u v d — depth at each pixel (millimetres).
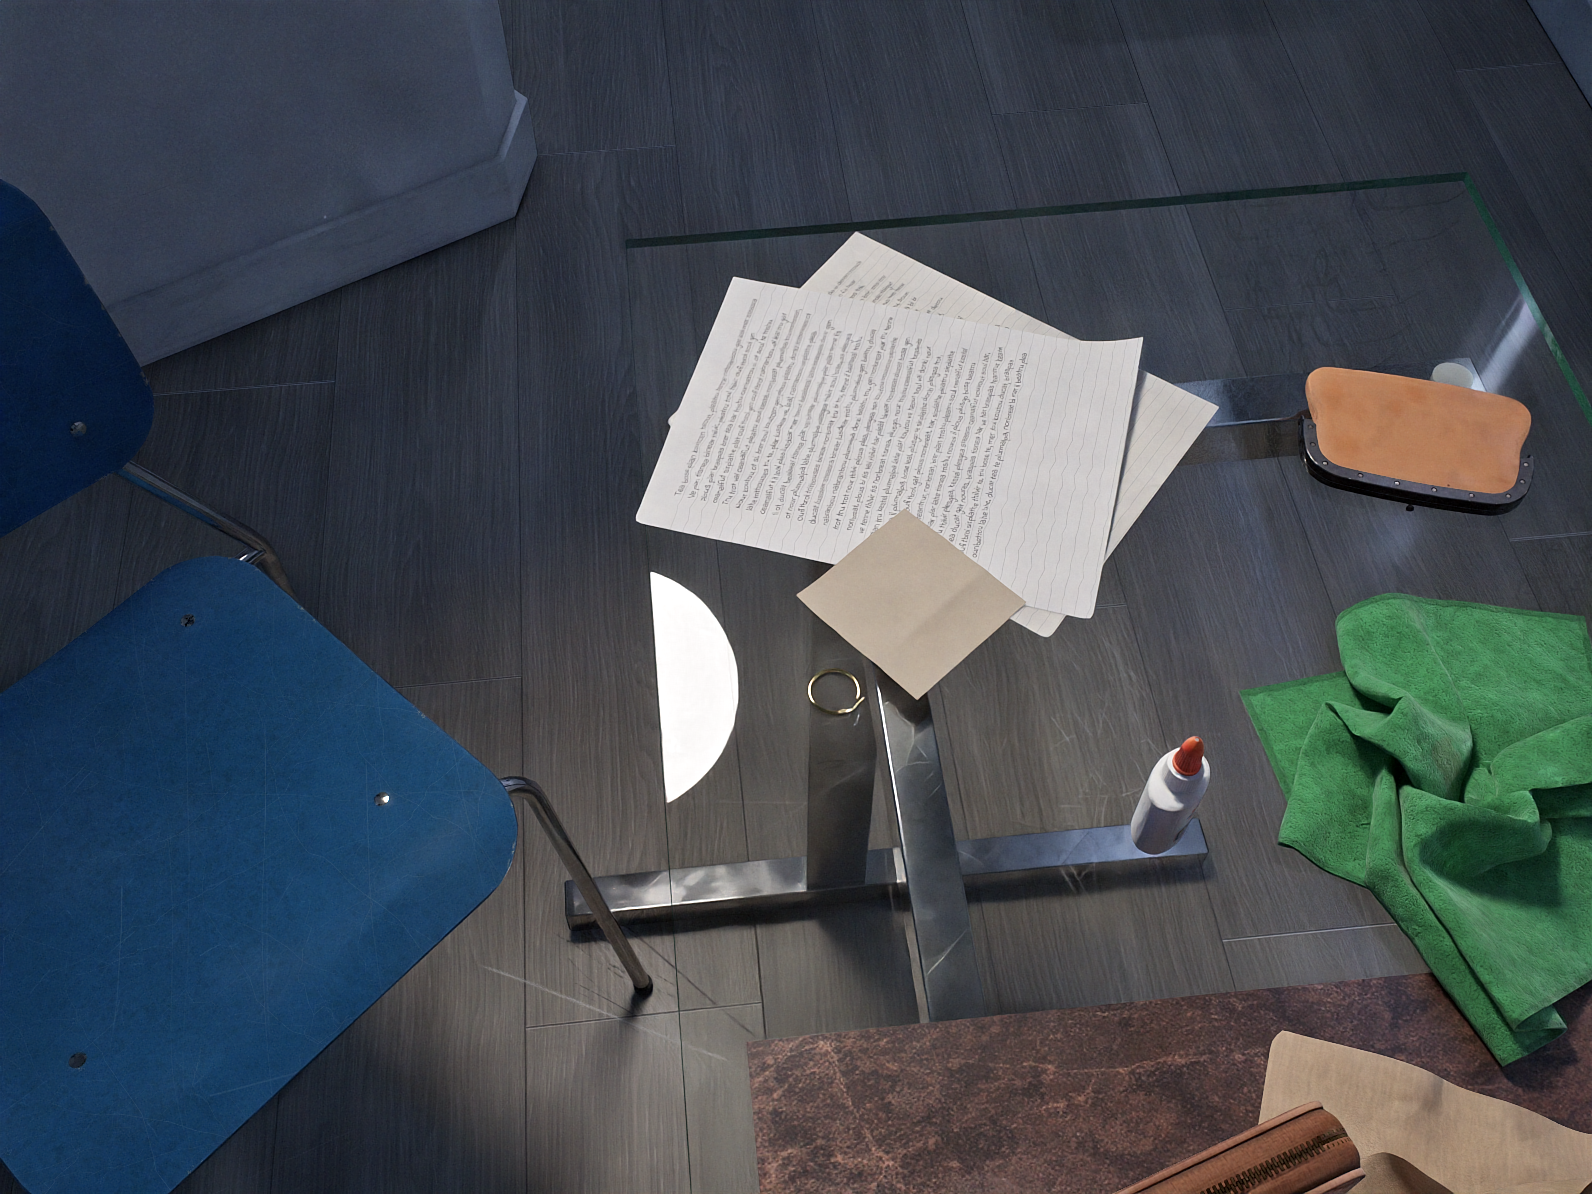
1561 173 2196
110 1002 1070
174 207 1879
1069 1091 740
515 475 1901
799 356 1008
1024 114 2277
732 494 945
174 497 1226
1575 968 769
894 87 2314
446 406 1965
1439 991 768
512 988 1535
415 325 2044
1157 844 795
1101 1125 732
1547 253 2107
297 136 1899
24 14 1625
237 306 2014
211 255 1955
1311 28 2384
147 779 1171
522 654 1755
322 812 1150
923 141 2245
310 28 1806
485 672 1742
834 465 957
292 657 1222
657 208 2169
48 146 1740
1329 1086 735
